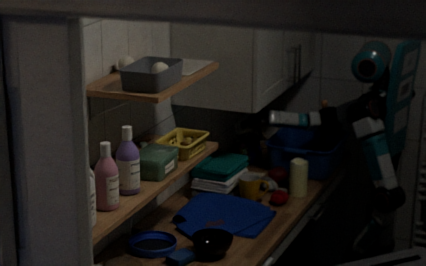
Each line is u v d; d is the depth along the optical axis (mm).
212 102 3577
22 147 1535
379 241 3686
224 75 3511
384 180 3361
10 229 1581
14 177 1579
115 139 3301
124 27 3240
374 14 1090
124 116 3337
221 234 3275
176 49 3586
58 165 1505
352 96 4101
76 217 1520
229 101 3536
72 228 1532
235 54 3458
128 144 2872
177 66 2990
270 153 3947
